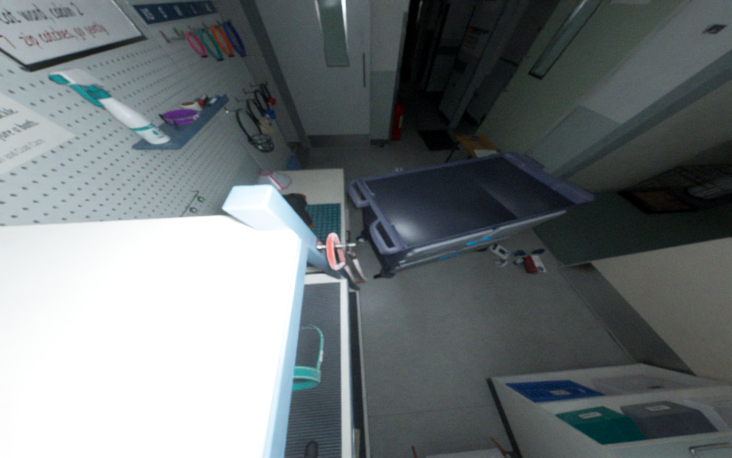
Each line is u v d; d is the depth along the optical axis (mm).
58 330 119
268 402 109
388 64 1884
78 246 158
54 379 104
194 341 115
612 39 1124
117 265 147
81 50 432
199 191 724
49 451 88
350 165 2511
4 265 147
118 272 144
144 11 585
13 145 337
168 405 98
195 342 115
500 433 986
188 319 123
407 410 1039
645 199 2045
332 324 509
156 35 617
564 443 676
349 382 441
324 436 381
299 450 369
